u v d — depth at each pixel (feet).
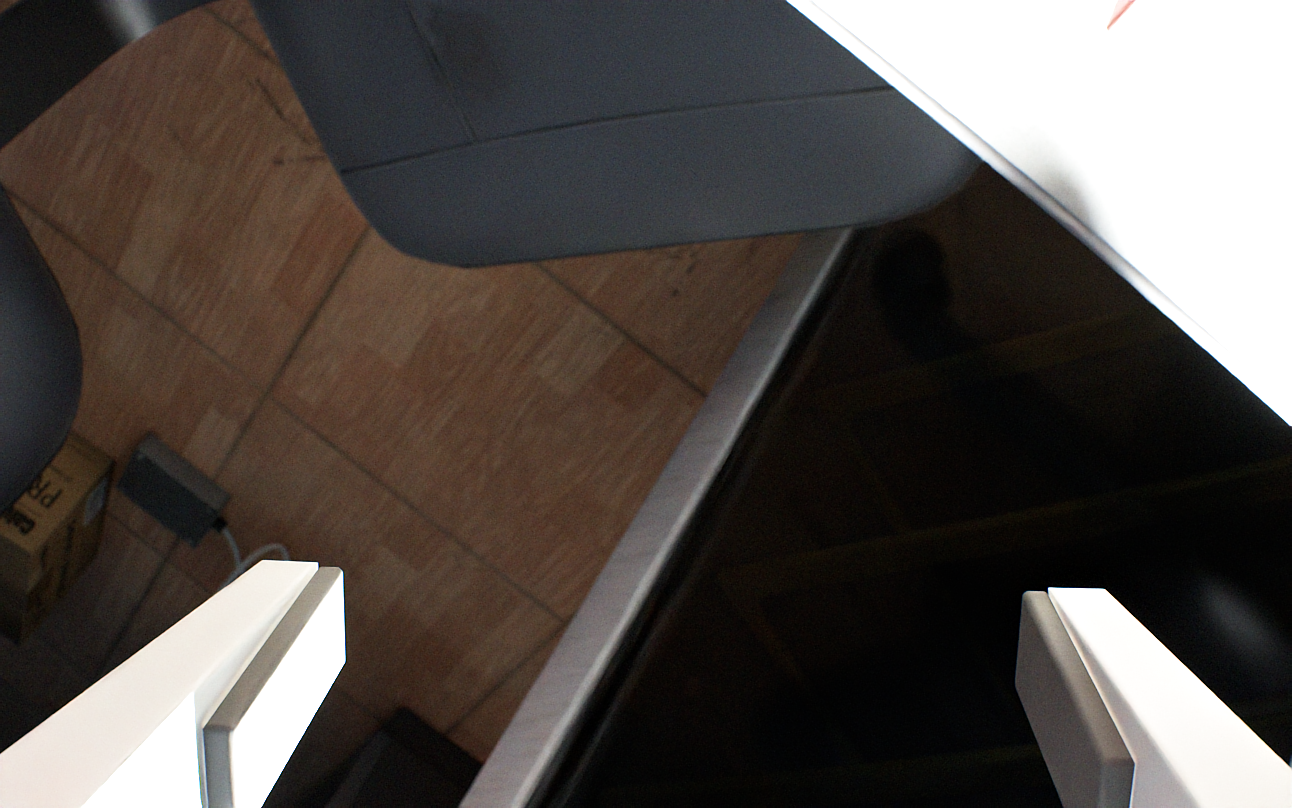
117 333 6.205
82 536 6.847
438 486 6.000
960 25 1.335
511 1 2.714
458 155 2.992
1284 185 1.302
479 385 5.591
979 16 1.323
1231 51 1.163
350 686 7.059
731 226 2.918
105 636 7.669
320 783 7.693
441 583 6.349
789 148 2.720
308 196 5.360
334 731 7.345
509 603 6.259
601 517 5.757
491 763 2.955
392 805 6.647
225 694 0.358
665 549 3.241
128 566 7.195
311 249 5.507
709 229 2.942
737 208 2.864
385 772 6.704
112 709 0.322
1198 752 0.312
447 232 3.160
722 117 2.719
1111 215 1.387
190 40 5.139
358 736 7.289
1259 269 1.359
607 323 5.192
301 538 6.534
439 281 5.365
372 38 2.890
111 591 7.389
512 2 2.715
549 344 5.346
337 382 5.869
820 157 2.714
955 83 1.370
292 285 5.652
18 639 6.835
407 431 5.881
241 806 0.347
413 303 5.474
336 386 5.884
